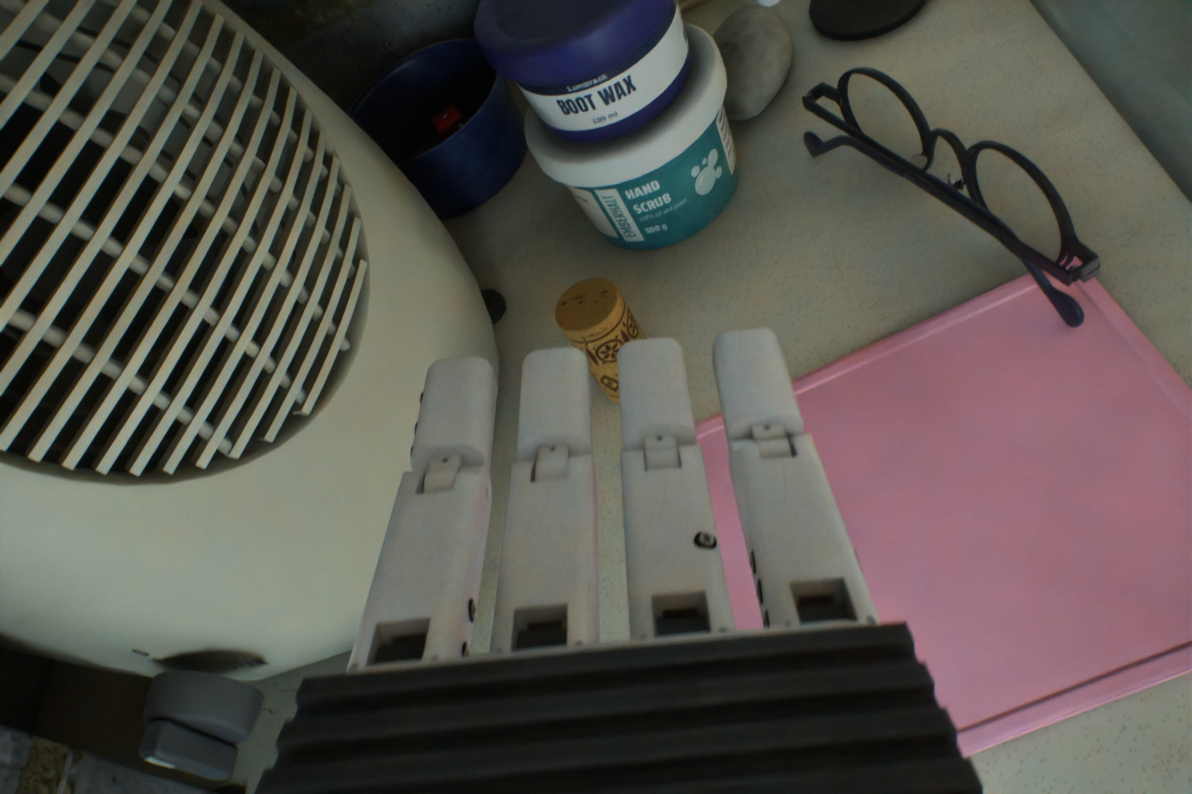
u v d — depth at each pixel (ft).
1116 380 0.900
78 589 0.770
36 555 0.741
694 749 0.310
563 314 1.033
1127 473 0.847
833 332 1.065
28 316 0.714
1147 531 0.813
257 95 1.023
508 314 1.293
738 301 1.146
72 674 1.220
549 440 0.559
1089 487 0.853
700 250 1.221
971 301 1.012
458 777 0.310
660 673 0.352
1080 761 0.741
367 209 1.053
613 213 1.198
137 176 0.770
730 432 0.562
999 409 0.929
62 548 0.749
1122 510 0.831
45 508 0.732
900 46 1.295
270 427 0.876
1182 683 0.745
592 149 1.131
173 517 0.803
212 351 0.810
